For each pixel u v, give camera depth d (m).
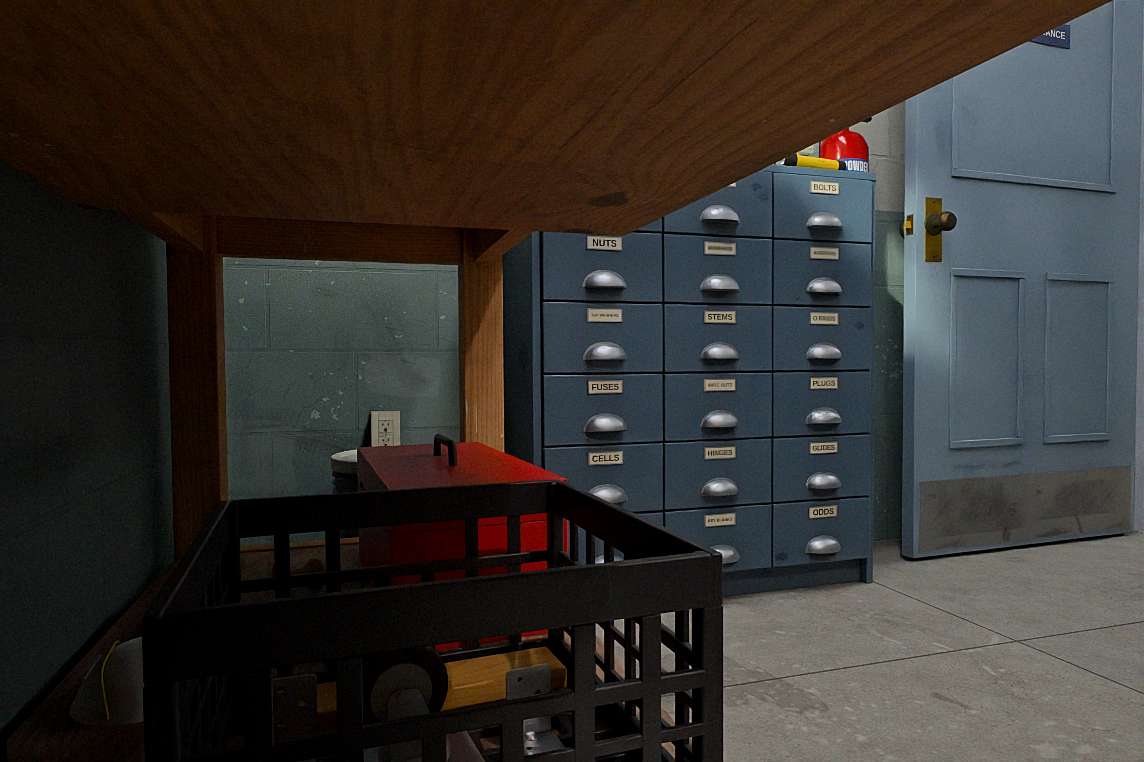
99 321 0.970
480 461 1.030
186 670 0.361
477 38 0.270
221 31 0.263
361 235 1.309
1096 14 2.226
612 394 1.618
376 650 0.393
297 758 0.380
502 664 0.709
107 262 1.005
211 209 0.559
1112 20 2.249
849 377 1.805
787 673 1.324
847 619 1.601
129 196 0.515
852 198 1.792
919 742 1.081
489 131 0.377
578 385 1.594
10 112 0.344
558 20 0.256
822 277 1.770
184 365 1.214
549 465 1.580
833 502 1.802
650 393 1.646
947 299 2.063
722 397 1.701
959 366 2.085
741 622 1.587
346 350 1.808
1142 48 2.297
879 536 2.307
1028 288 2.165
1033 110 2.151
